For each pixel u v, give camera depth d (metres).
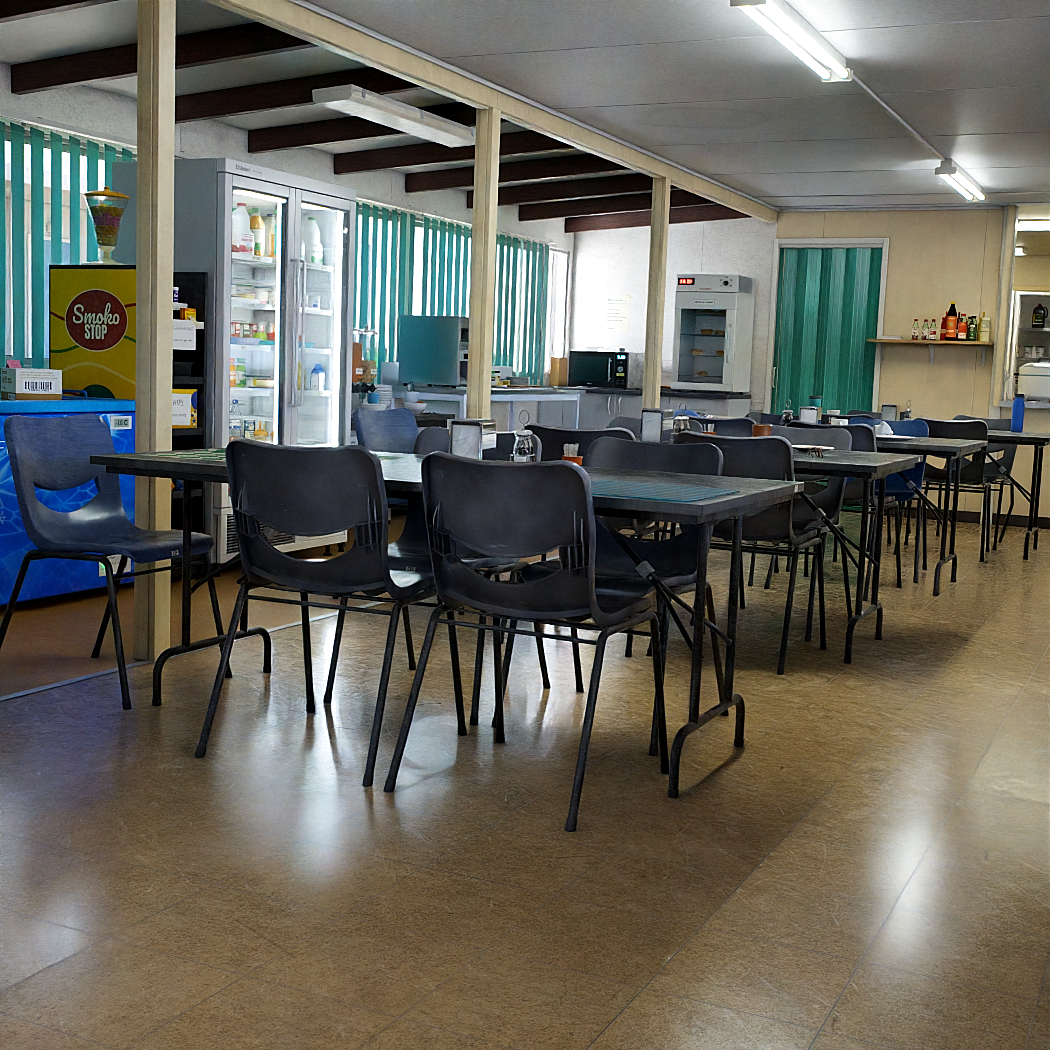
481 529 3.275
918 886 2.875
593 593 3.216
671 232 11.260
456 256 9.688
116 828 3.036
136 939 2.467
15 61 6.054
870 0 4.801
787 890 2.824
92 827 3.037
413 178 9.121
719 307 10.620
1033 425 10.191
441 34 5.534
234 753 3.643
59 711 3.997
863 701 4.509
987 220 10.203
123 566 4.612
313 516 3.490
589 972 2.404
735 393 11.148
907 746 3.974
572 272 11.668
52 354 6.174
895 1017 2.279
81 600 5.778
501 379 10.090
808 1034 2.208
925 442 6.832
